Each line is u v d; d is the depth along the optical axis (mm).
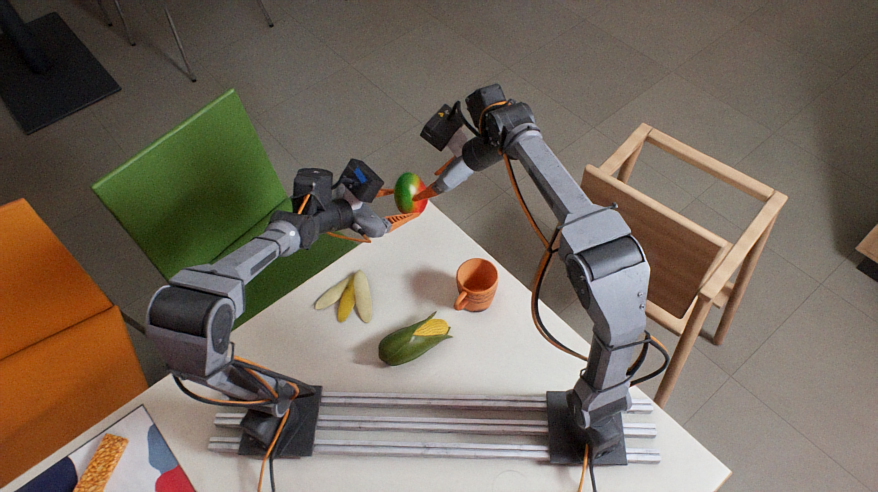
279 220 949
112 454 1086
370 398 1125
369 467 1073
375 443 1076
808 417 1844
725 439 1816
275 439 1036
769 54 2742
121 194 1388
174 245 1549
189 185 1510
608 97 2628
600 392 892
